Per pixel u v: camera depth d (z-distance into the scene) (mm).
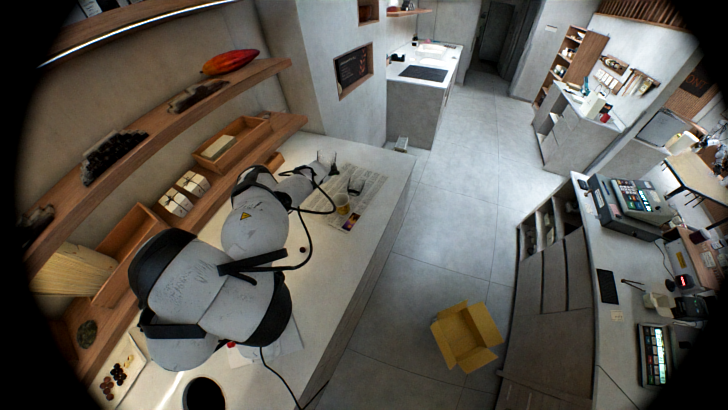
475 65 5157
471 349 1181
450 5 2808
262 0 685
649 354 395
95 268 333
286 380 501
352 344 1257
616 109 1577
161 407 367
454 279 1551
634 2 1141
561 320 789
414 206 2033
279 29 798
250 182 378
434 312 1391
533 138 2790
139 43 395
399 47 2945
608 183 942
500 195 2089
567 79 2334
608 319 559
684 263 562
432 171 2337
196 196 647
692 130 1997
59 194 267
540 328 911
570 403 465
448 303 1428
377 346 1246
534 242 1583
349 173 1101
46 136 254
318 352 570
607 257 741
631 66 1323
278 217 298
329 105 1244
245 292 205
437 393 1007
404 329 1321
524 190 2123
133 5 218
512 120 3117
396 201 976
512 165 2391
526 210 1947
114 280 366
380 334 1303
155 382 420
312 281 738
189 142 713
